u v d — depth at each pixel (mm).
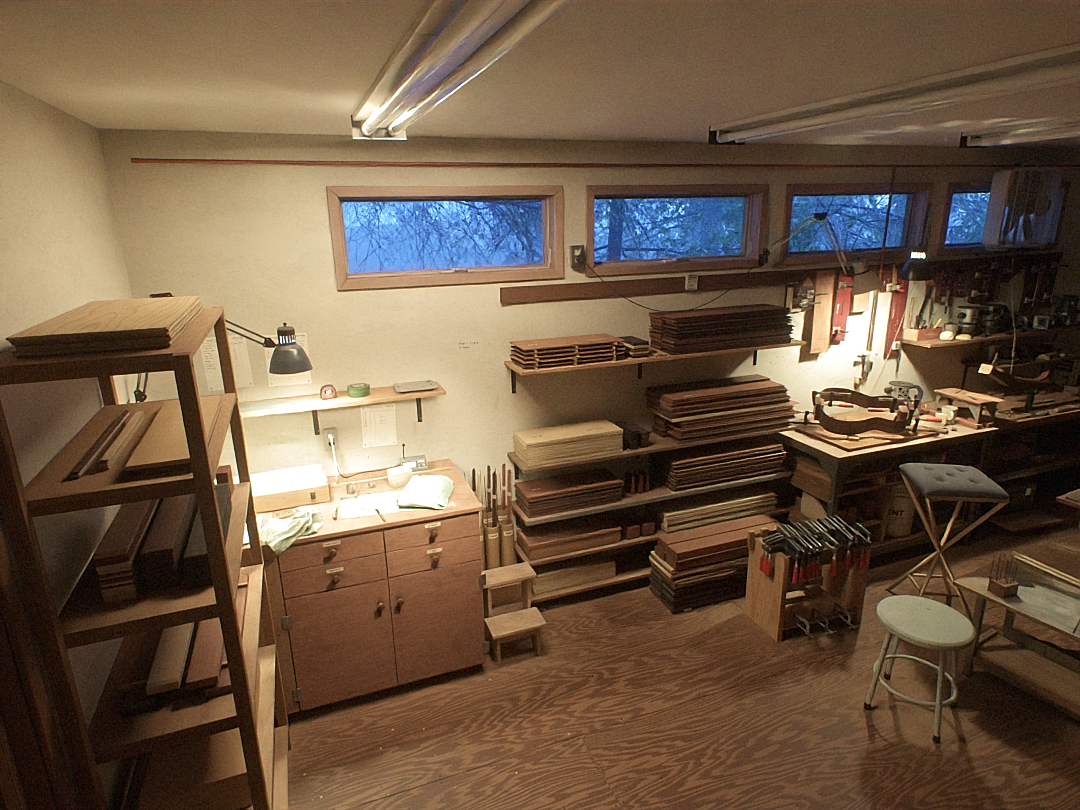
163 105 2100
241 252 2874
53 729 1486
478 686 3075
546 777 2573
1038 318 4640
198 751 1928
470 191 3138
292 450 3177
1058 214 4630
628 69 1700
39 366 1368
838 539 3348
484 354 3397
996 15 1309
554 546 3562
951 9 1260
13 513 1390
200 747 1942
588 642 3373
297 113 2294
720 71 1751
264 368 3033
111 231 2579
